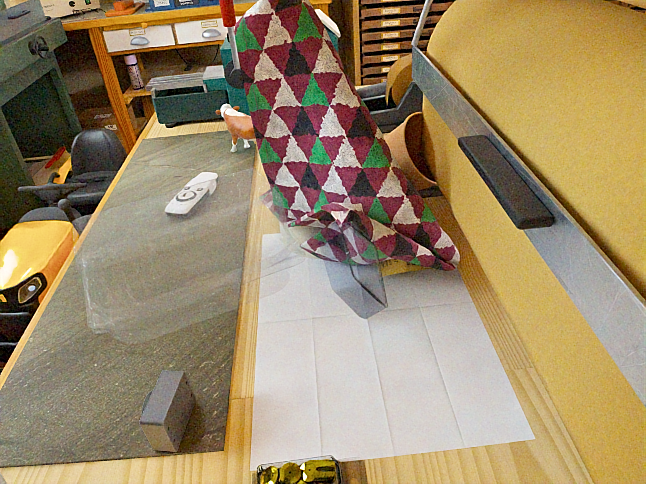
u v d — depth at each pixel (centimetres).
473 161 33.6
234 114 82.8
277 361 47.4
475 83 42.1
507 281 38.0
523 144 33.4
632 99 25.9
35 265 138.6
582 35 33.0
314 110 48.2
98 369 47.7
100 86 316.9
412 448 38.9
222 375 46.1
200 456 39.6
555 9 38.2
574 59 31.6
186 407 41.7
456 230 63.2
